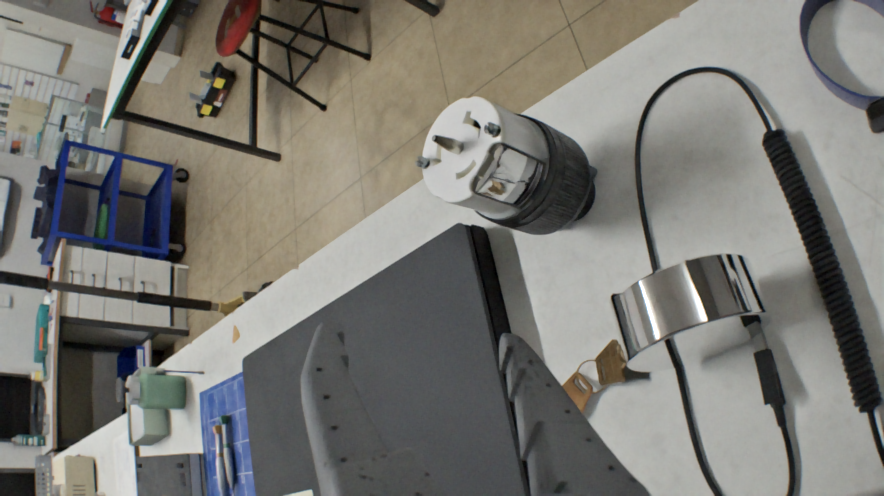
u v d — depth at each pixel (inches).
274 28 109.44
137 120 76.48
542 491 4.91
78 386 110.27
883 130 8.76
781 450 9.32
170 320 116.07
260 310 25.18
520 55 58.05
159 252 117.71
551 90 54.27
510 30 59.74
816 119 9.81
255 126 93.02
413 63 71.55
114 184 114.81
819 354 9.17
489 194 10.81
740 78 11.15
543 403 5.44
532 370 5.87
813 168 9.77
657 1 46.73
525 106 56.41
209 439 27.55
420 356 15.55
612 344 12.13
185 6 163.32
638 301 9.29
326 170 82.58
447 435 14.33
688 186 11.77
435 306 15.46
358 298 18.08
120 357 117.71
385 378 16.48
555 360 13.54
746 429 9.93
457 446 14.01
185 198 131.73
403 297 16.49
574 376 12.99
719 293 8.53
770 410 9.66
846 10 9.42
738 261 8.95
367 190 73.93
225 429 25.51
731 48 11.37
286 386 20.56
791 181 9.60
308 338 19.91
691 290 8.68
